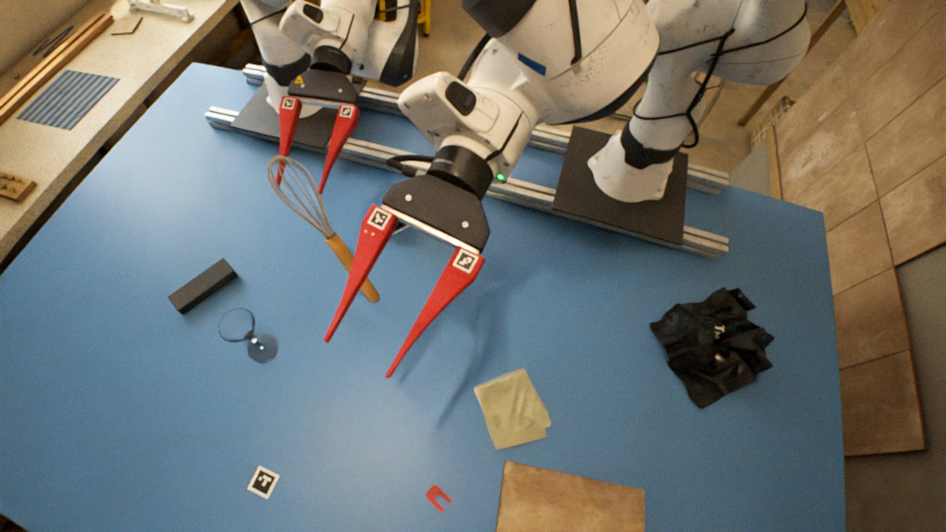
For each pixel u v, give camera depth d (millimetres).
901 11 1037
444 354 768
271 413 737
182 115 1113
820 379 705
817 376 708
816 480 633
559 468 670
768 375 715
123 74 1227
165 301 852
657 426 689
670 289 802
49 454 723
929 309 807
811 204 1258
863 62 1158
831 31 2409
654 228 813
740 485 639
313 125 996
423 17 2366
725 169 1918
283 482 684
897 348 850
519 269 840
